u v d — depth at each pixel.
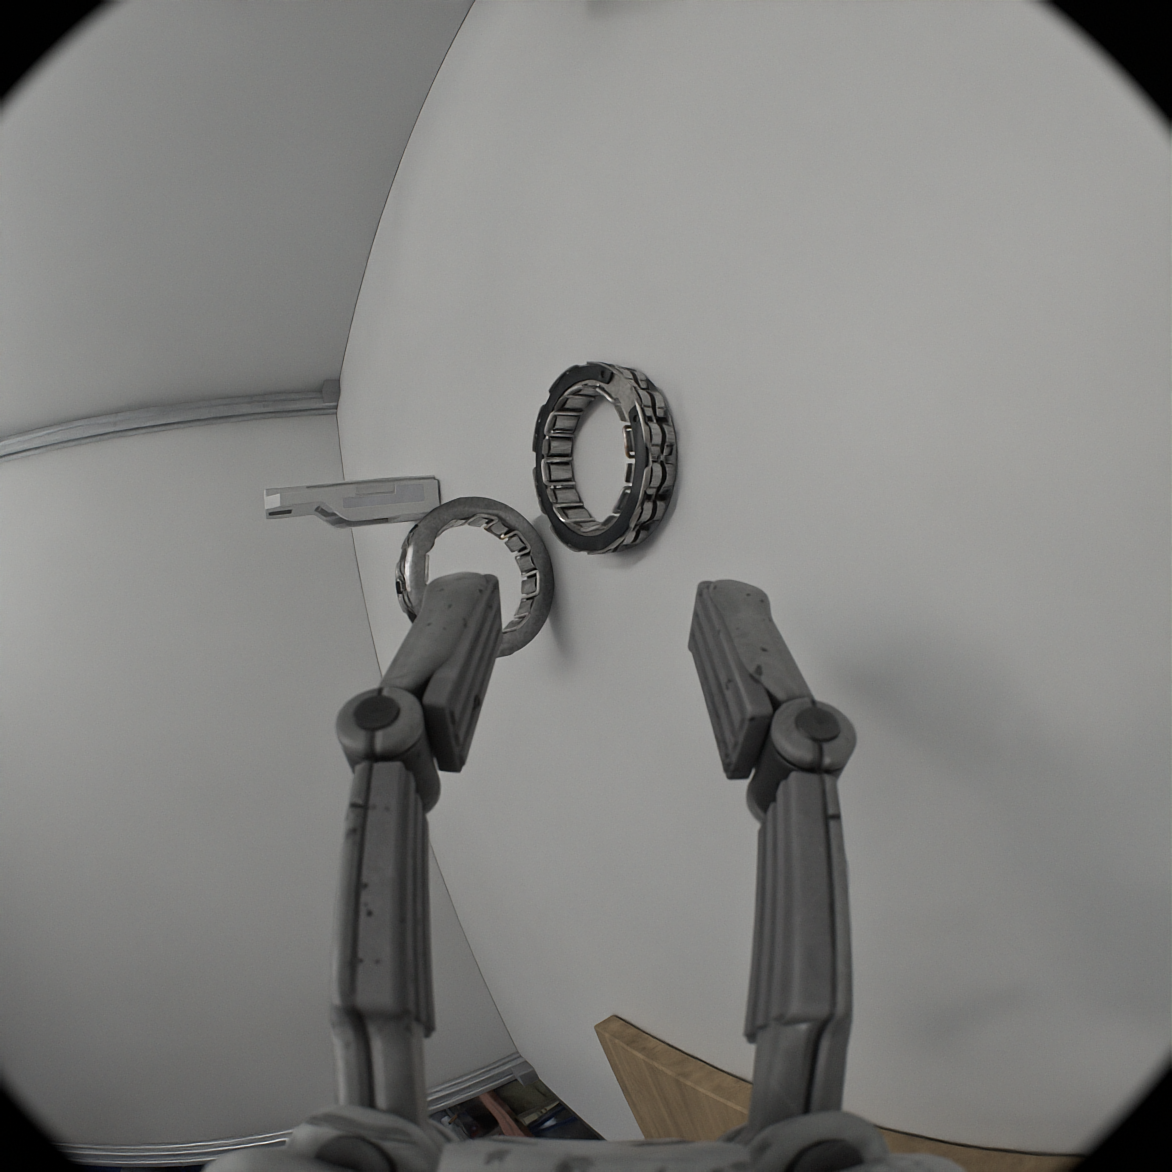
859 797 0.124
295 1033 0.425
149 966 0.362
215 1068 0.339
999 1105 0.061
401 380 0.420
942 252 0.079
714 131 0.118
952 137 0.062
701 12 0.097
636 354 0.174
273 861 0.513
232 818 0.506
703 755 0.177
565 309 0.204
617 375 0.163
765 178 0.111
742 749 0.067
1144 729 0.056
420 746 0.061
